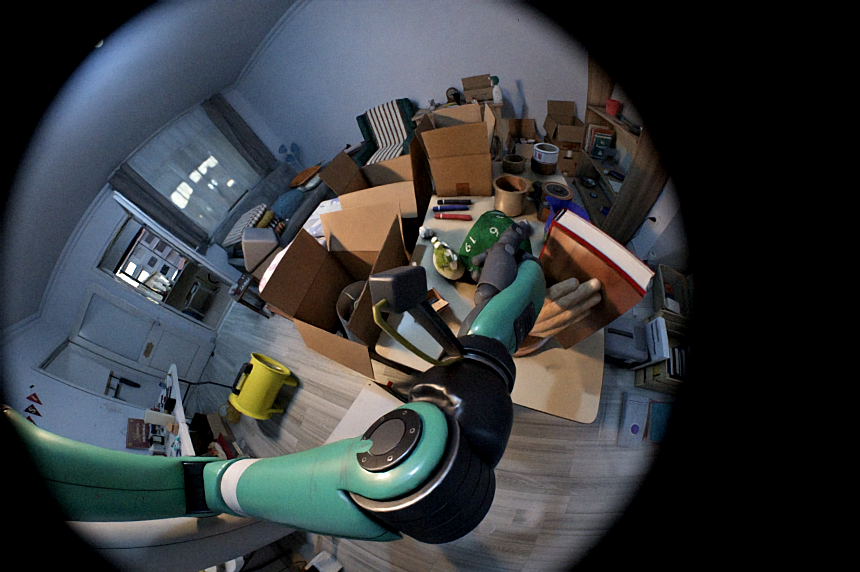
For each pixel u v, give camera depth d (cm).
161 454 72.4
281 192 241.4
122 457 9.3
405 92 131.4
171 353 202.9
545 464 40.3
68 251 81.0
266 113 212.2
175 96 90.0
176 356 209.1
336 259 92.3
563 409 17.8
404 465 5.9
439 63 86.2
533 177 40.3
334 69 127.8
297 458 11.6
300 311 80.7
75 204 64.6
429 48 75.7
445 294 43.0
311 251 81.1
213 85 123.2
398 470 5.9
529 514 30.7
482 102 88.1
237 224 183.7
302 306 81.1
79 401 59.4
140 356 166.7
